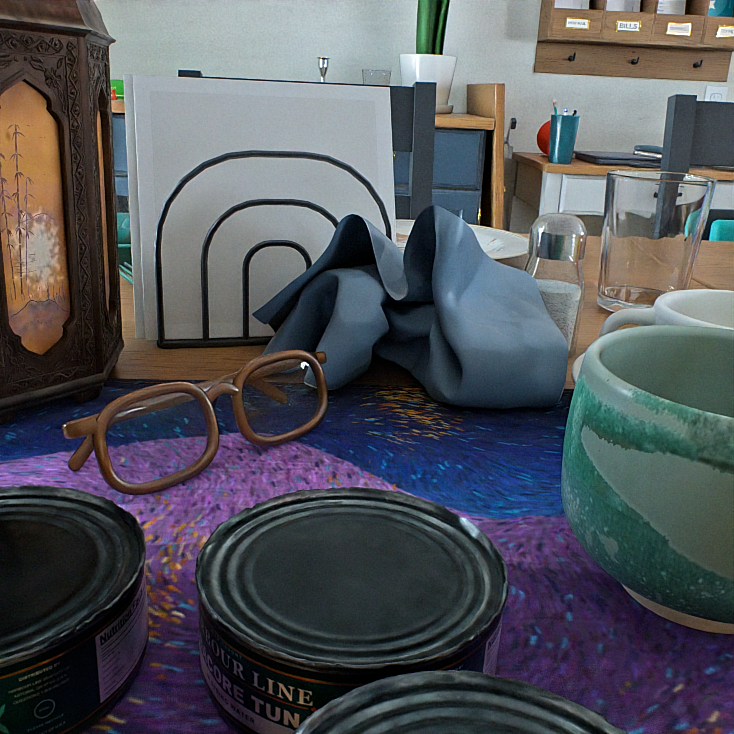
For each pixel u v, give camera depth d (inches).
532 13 94.78
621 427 8.93
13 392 14.26
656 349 11.32
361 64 95.72
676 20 91.06
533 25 95.24
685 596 8.87
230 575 8.40
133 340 19.70
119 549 8.79
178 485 12.69
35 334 14.46
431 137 47.37
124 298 23.39
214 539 8.94
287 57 95.03
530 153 97.84
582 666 9.06
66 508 9.58
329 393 16.80
